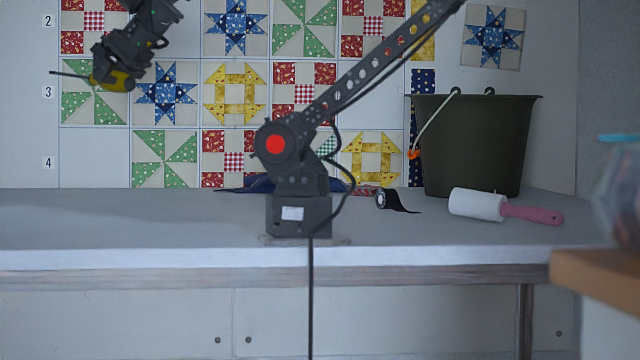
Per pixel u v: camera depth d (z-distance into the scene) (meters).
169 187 3.613
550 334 3.802
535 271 2.314
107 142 3.583
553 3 3.739
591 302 1.424
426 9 2.220
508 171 3.218
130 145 3.593
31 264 2.156
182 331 3.646
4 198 3.109
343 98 2.260
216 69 3.611
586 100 3.801
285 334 3.689
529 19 3.732
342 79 2.259
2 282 2.167
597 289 1.350
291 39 3.635
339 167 2.303
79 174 3.578
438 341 3.755
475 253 2.276
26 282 2.171
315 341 3.703
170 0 2.290
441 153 3.215
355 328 3.717
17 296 3.575
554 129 3.764
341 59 3.661
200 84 3.609
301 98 3.650
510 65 3.730
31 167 3.558
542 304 3.792
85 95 3.564
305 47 3.643
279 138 2.262
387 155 3.696
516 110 3.196
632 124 3.826
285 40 3.633
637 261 1.387
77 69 3.557
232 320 3.670
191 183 3.621
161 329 3.637
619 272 1.302
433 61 3.700
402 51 2.243
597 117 3.809
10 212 2.774
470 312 3.763
